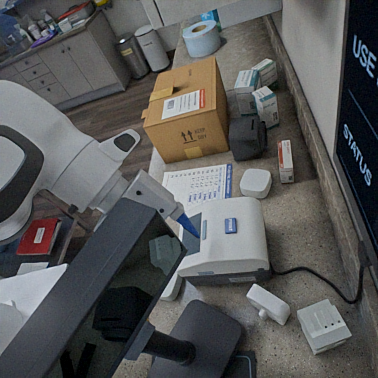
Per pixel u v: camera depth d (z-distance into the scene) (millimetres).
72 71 3253
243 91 763
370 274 373
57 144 289
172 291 529
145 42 3154
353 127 157
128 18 3240
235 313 490
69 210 309
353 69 139
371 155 137
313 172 622
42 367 185
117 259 225
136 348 285
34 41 3303
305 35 534
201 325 458
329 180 493
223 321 456
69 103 3723
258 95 710
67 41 2951
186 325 467
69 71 3255
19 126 270
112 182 322
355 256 396
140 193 324
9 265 1845
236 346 432
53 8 3167
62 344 192
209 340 439
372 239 156
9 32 3411
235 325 448
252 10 746
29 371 186
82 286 220
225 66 1086
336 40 356
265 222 586
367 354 384
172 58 3611
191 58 1248
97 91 3548
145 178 344
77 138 305
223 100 830
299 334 433
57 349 190
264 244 445
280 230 562
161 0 321
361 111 140
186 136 729
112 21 3275
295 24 610
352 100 150
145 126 710
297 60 680
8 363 196
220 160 753
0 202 236
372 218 151
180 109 700
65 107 3781
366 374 370
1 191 234
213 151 769
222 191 679
